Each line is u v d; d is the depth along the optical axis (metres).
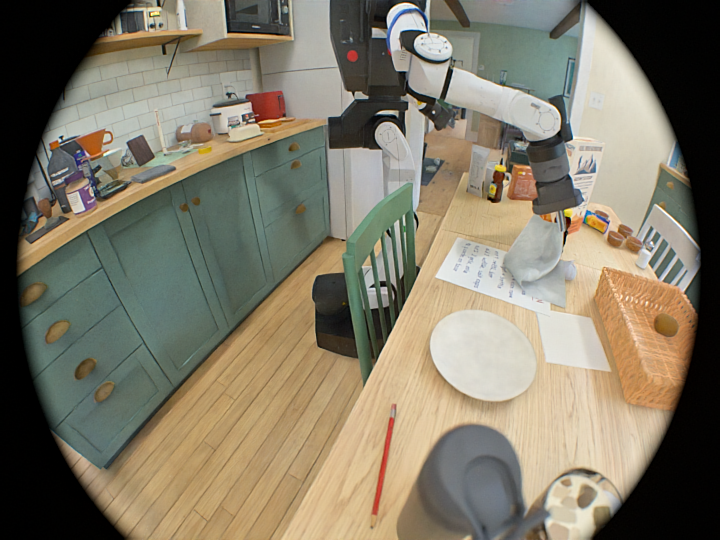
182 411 1.148
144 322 0.950
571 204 0.551
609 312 0.501
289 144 1.517
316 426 1.134
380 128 0.925
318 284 1.323
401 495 0.318
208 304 1.255
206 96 1.503
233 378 1.312
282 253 1.723
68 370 0.673
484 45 4.531
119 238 0.805
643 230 0.874
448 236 0.831
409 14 0.531
